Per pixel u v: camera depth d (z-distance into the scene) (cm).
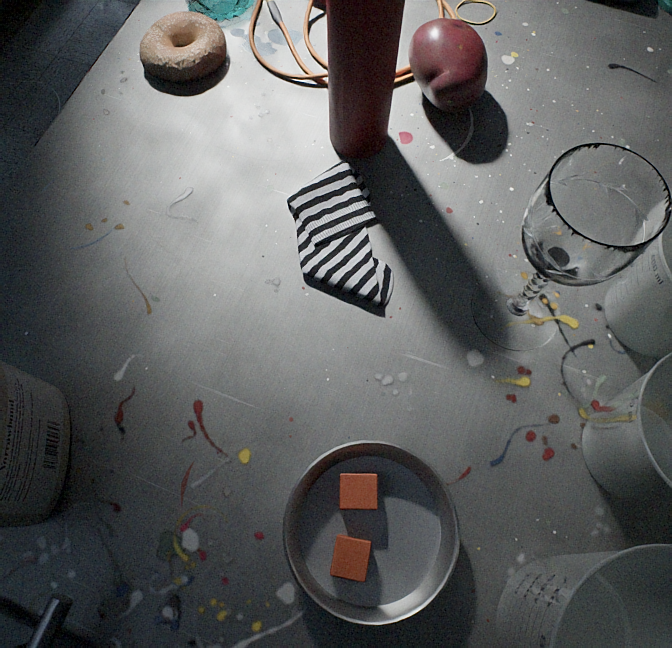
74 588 35.8
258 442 39.3
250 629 34.8
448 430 39.4
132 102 51.0
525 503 37.4
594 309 42.6
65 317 43.0
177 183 47.5
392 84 41.5
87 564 36.4
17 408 32.7
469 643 34.4
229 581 35.9
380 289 43.2
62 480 37.6
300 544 36.3
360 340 42.0
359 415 39.9
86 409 40.3
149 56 49.9
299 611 35.2
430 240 45.1
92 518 37.5
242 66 52.4
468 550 36.4
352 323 42.5
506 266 44.1
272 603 35.4
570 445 38.8
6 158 156.8
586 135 48.8
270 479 38.3
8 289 44.0
